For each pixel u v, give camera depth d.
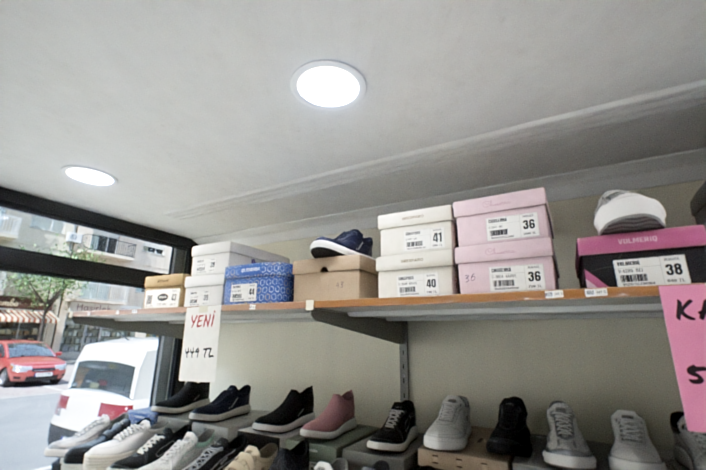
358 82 0.790
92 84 0.818
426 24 0.650
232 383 1.788
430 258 0.830
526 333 1.218
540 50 0.705
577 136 0.997
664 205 1.117
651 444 0.795
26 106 0.900
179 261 2.164
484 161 1.143
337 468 1.002
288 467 0.961
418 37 0.679
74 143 1.071
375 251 1.570
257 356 1.751
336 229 1.685
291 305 0.947
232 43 0.699
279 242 1.853
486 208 0.795
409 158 1.110
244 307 1.026
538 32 0.664
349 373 1.497
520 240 0.749
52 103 0.887
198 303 1.181
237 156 1.134
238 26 0.660
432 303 0.769
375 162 1.140
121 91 0.840
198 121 0.953
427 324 1.387
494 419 1.205
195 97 0.858
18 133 1.022
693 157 1.074
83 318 1.513
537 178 1.249
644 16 0.628
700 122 0.926
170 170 1.236
